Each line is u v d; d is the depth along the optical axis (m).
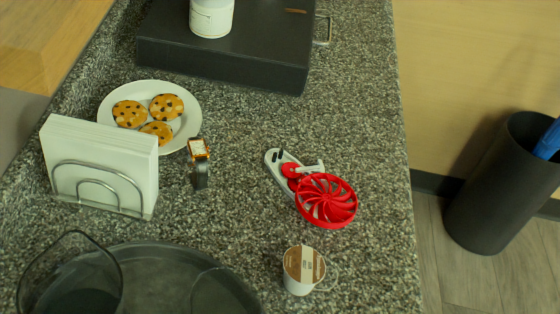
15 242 0.659
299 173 0.742
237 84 0.892
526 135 1.535
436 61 1.480
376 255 0.661
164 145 0.770
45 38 0.208
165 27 0.898
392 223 0.697
